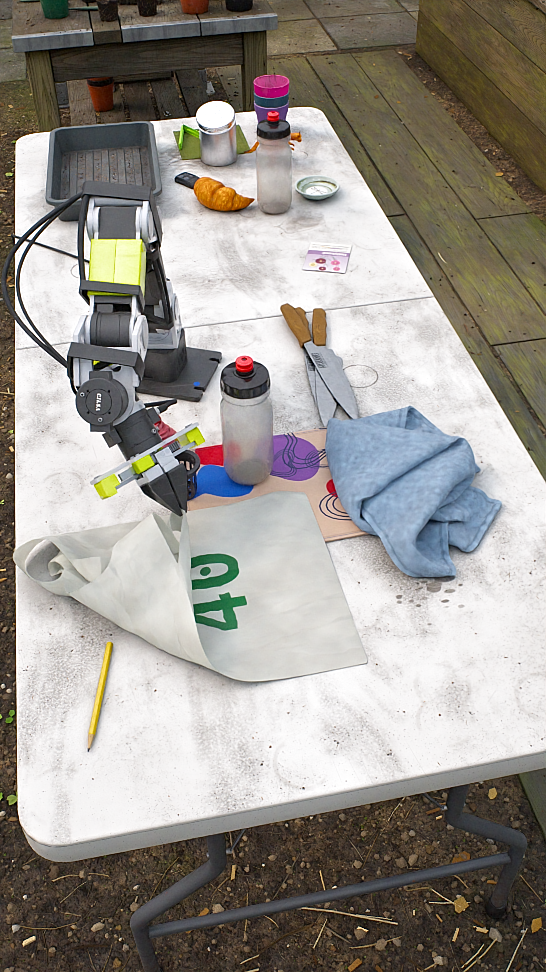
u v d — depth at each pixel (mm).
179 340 1520
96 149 2202
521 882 1684
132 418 1185
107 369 1168
